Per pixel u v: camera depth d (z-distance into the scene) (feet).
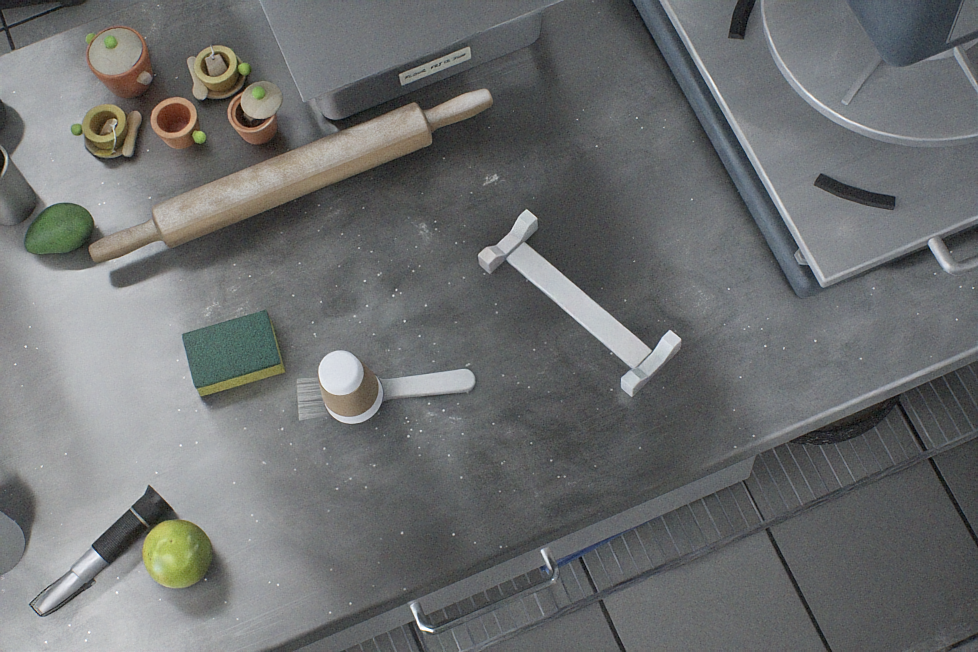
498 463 5.590
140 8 6.470
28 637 5.465
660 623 8.265
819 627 8.202
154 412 5.763
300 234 6.006
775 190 5.634
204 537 5.397
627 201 5.959
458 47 6.032
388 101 6.209
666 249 5.869
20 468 5.715
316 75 5.884
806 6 5.512
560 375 5.704
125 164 6.184
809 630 8.194
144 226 5.875
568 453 5.586
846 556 8.332
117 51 6.066
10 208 5.998
